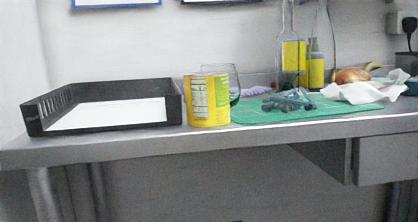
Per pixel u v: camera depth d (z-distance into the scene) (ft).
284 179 3.670
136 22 3.044
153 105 2.523
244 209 3.682
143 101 2.740
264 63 3.321
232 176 3.564
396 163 2.000
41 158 1.630
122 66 3.116
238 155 3.517
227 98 1.835
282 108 2.038
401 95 2.478
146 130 1.816
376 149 1.953
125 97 2.891
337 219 3.910
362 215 3.955
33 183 1.723
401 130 1.911
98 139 1.683
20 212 2.134
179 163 3.434
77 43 3.009
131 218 3.497
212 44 3.196
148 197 3.471
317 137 1.837
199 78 1.740
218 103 1.786
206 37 3.172
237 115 2.031
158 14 3.057
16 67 2.342
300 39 2.799
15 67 2.325
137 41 3.084
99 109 2.465
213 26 3.158
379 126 1.881
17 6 2.457
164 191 3.483
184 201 3.546
